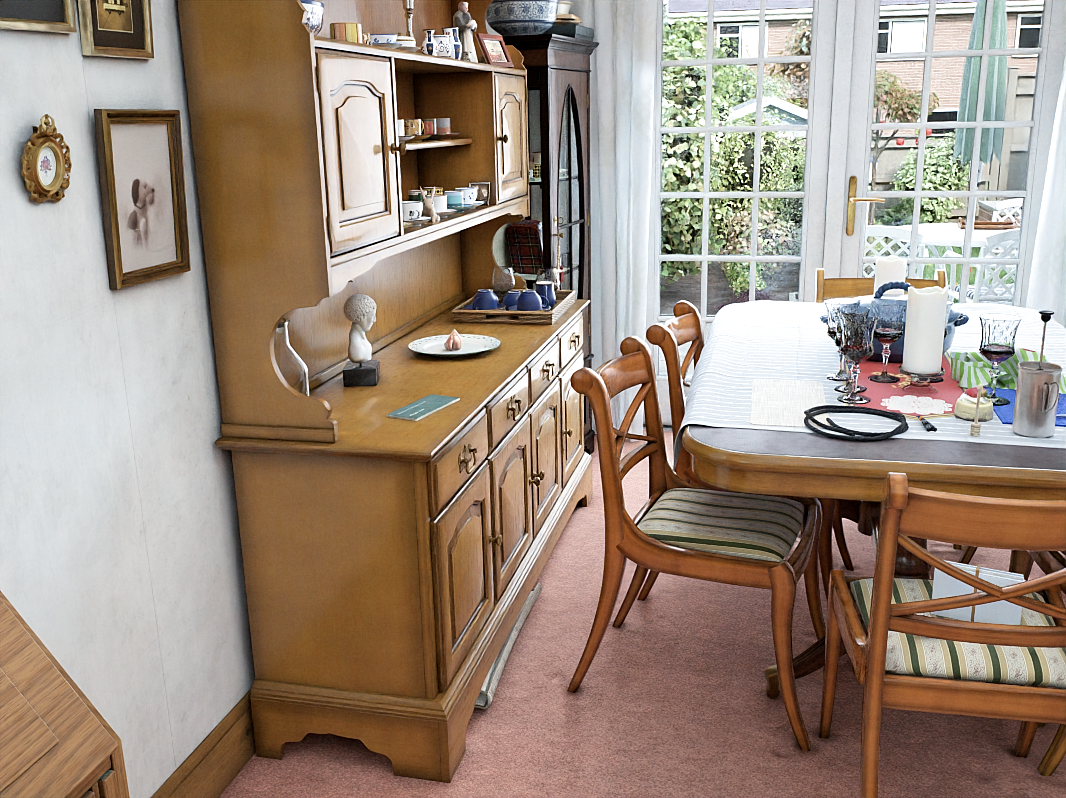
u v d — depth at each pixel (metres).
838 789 2.202
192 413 2.090
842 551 3.242
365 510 2.152
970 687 1.787
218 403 2.186
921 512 1.655
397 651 2.227
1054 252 3.974
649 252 4.573
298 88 1.946
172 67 1.971
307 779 2.274
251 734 2.353
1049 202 3.903
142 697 1.961
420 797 2.206
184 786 2.093
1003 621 1.915
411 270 3.248
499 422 2.606
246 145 2.002
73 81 1.698
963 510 1.620
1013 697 1.775
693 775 2.259
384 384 2.589
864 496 2.023
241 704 2.325
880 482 2.008
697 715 2.484
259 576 2.261
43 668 1.116
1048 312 2.051
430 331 3.226
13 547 1.607
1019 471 1.922
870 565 3.282
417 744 2.243
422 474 2.098
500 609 2.666
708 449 2.093
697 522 2.456
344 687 2.286
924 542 2.447
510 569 2.783
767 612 2.989
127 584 1.899
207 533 2.165
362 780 2.267
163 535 2.007
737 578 2.305
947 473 1.950
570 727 2.447
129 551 1.901
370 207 2.251
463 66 2.847
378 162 2.270
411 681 2.239
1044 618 1.970
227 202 2.044
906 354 2.422
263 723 2.329
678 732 2.417
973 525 1.625
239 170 2.020
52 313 1.672
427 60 2.554
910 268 4.339
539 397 3.092
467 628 2.419
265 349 2.112
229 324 2.116
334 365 2.687
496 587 2.653
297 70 1.937
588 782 2.243
